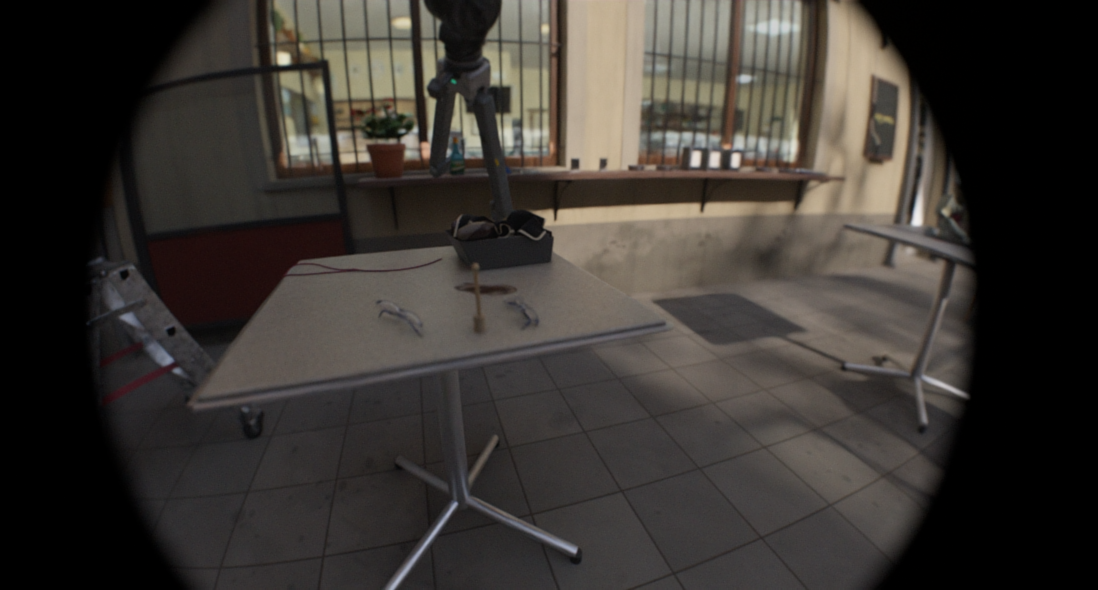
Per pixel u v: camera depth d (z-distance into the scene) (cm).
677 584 91.4
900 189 336.5
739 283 310.1
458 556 100.5
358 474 127.6
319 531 105.8
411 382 180.9
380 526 108.7
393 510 114.3
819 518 105.5
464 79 61.1
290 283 86.2
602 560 99.0
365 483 124.0
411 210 223.9
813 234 319.6
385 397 169.7
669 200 268.6
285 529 105.4
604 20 214.1
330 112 186.5
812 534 100.8
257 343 58.1
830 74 267.6
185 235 186.5
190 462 127.2
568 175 210.7
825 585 85.5
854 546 94.5
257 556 96.1
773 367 188.2
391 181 187.1
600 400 166.4
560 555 100.8
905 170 326.7
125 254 184.3
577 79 222.2
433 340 58.9
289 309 71.3
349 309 71.0
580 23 210.8
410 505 116.2
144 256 181.4
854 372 180.3
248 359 53.3
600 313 68.0
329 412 159.2
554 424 152.1
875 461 124.1
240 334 63.5
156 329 108.3
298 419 154.2
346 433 147.1
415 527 108.9
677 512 112.4
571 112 228.3
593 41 217.1
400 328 63.0
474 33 54.3
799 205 304.0
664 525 108.4
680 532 105.9
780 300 274.0
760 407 158.6
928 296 280.1
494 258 93.4
